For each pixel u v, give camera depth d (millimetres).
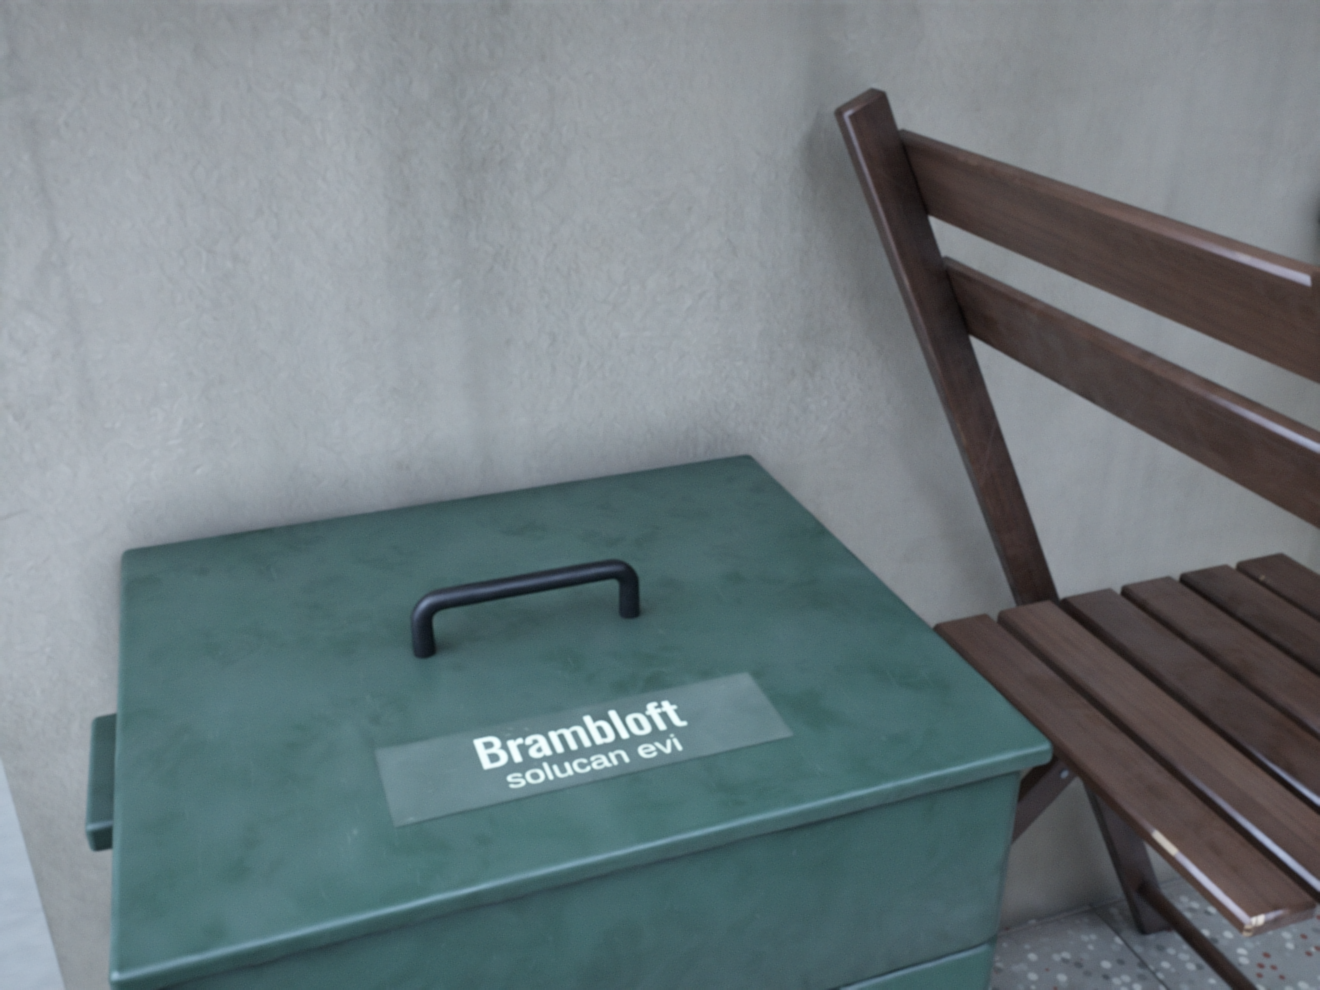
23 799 885
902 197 857
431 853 567
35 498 803
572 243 854
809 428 980
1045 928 1316
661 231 872
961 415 950
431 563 804
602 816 589
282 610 754
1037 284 997
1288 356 592
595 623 740
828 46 858
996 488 991
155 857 566
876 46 870
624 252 869
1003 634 978
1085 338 764
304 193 782
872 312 956
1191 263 621
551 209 839
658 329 902
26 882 912
